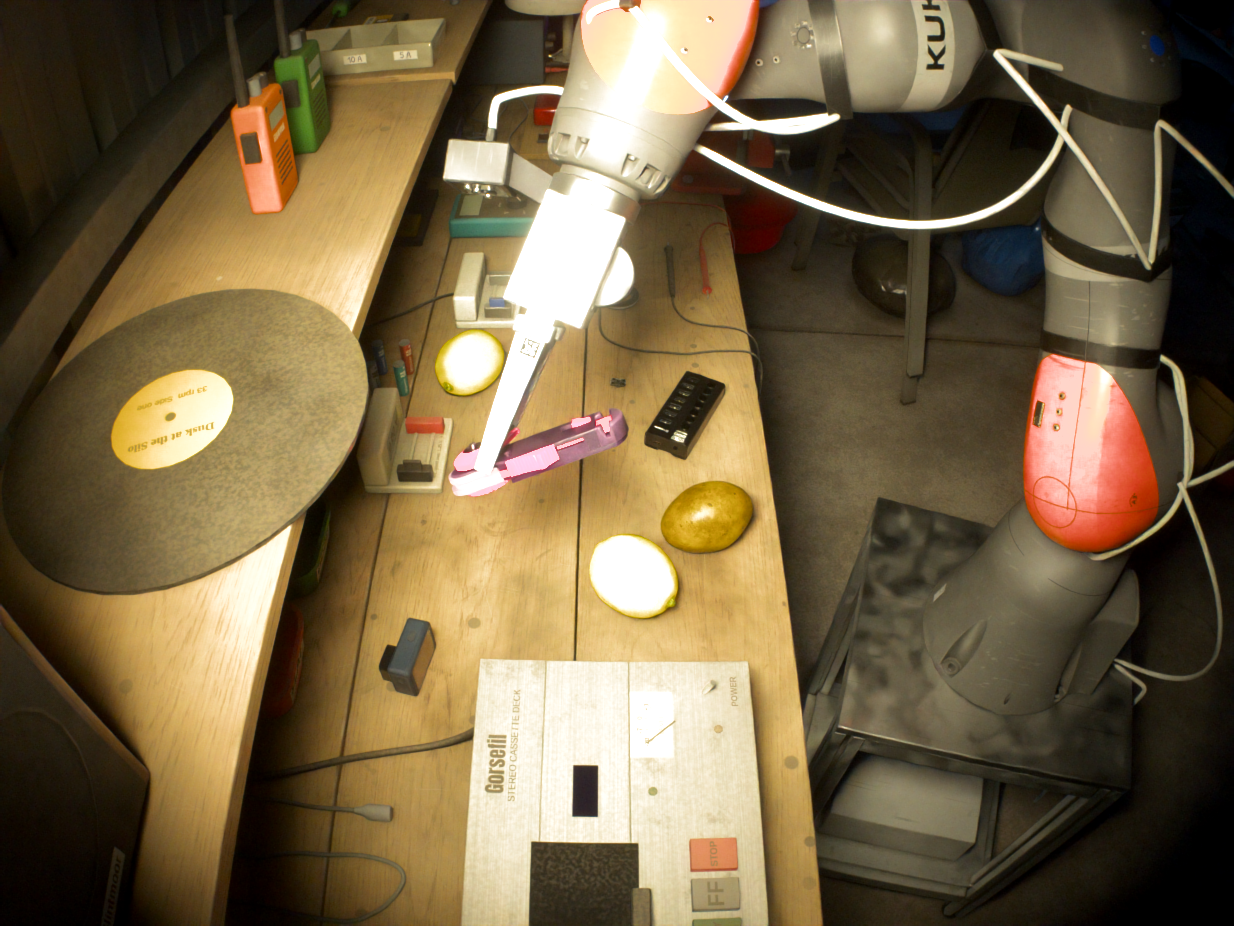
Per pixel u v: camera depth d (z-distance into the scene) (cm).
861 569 132.2
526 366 61.1
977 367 248.4
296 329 62.4
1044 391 77.2
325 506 88.3
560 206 59.6
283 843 70.0
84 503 50.7
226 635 45.5
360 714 79.3
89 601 46.2
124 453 53.7
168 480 52.3
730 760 68.9
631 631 86.7
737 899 60.5
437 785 75.1
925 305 218.7
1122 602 95.5
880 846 141.0
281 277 67.5
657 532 94.9
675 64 54.7
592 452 64.4
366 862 69.7
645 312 119.5
